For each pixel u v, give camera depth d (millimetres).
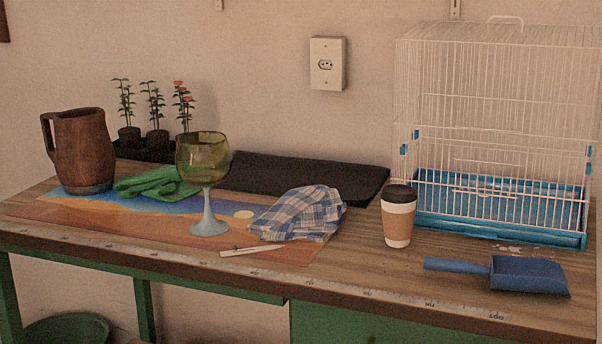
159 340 2091
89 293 2135
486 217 1337
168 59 1738
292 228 1278
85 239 1292
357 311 1125
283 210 1320
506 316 1019
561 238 1216
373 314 1116
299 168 1621
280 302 1175
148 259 1223
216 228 1307
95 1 1760
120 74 1808
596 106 1340
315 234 1253
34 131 1990
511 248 1226
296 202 1340
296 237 1255
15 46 1908
